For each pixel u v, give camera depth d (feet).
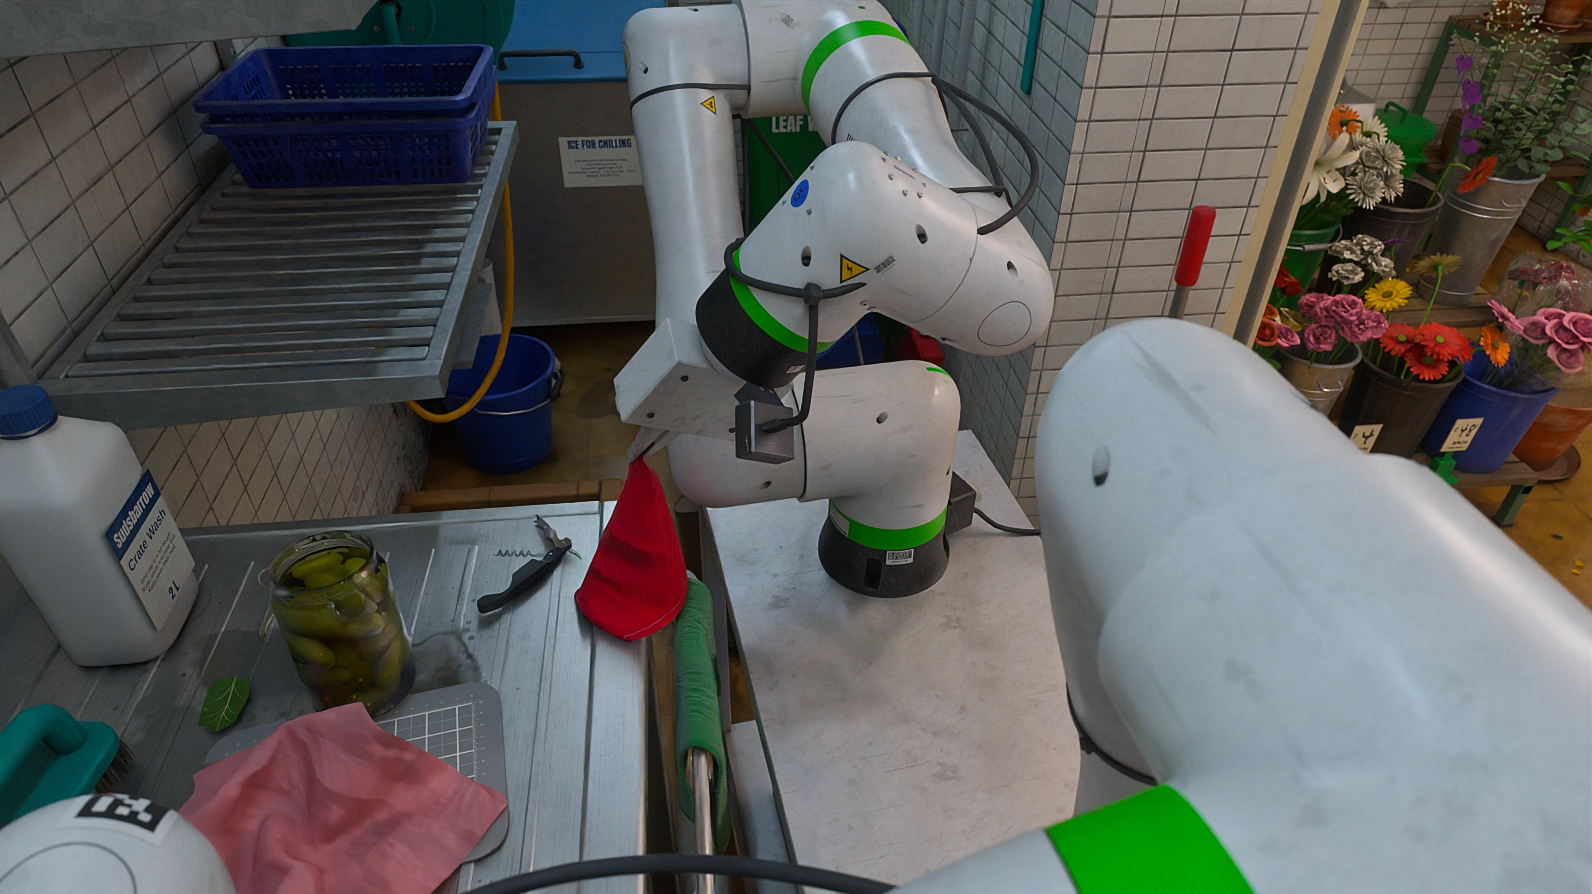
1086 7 4.757
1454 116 10.931
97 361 3.558
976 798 3.033
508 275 7.088
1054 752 3.167
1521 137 6.789
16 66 3.402
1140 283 5.581
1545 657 0.755
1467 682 0.749
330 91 5.029
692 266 3.264
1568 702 0.722
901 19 8.607
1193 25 4.743
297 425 5.612
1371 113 10.221
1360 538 0.868
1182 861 0.728
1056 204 5.291
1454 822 0.683
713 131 3.304
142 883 1.093
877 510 3.488
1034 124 5.546
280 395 3.365
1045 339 5.736
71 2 2.594
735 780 5.068
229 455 4.777
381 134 4.467
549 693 2.936
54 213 3.559
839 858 2.872
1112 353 1.198
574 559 3.395
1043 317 2.511
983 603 3.680
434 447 8.422
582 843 2.554
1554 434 8.002
